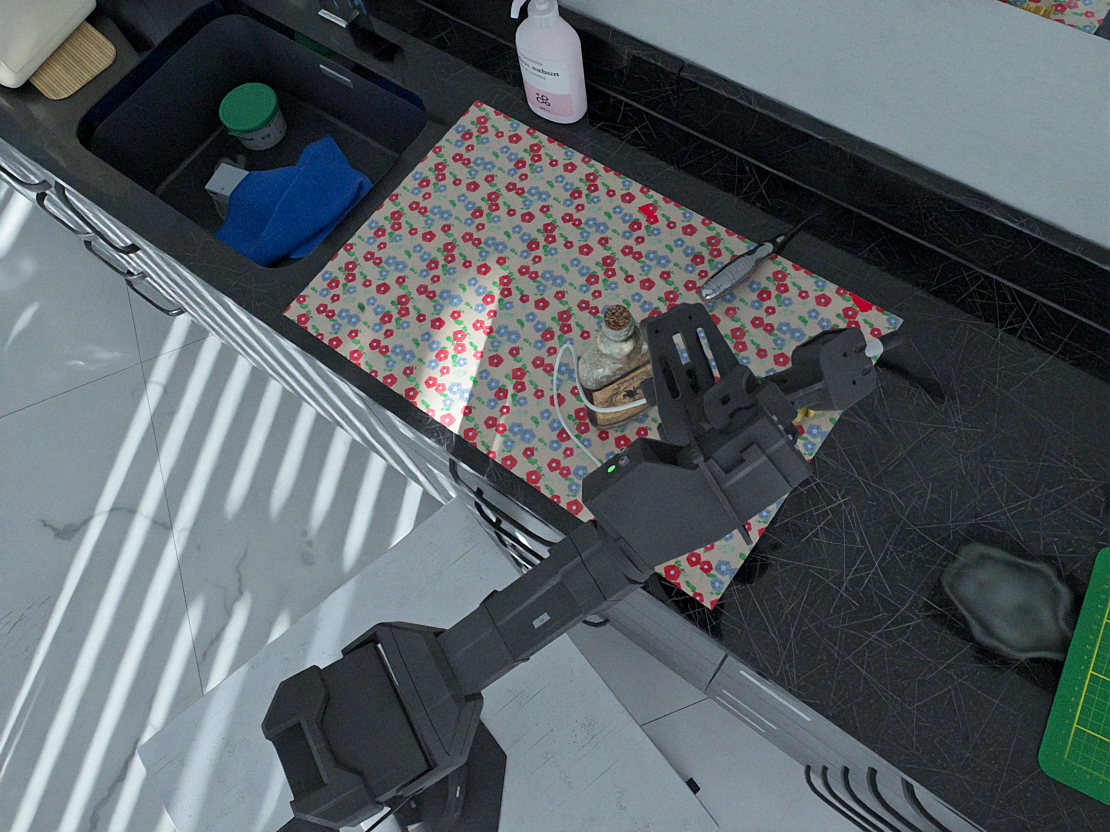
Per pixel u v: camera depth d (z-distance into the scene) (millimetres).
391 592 998
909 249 922
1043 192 799
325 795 503
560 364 918
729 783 1528
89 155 1128
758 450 451
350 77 1183
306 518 1831
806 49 839
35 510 1920
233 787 934
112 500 1906
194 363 2023
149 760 956
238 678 980
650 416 882
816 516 821
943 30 728
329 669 541
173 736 963
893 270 915
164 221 1067
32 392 2048
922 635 767
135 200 1087
